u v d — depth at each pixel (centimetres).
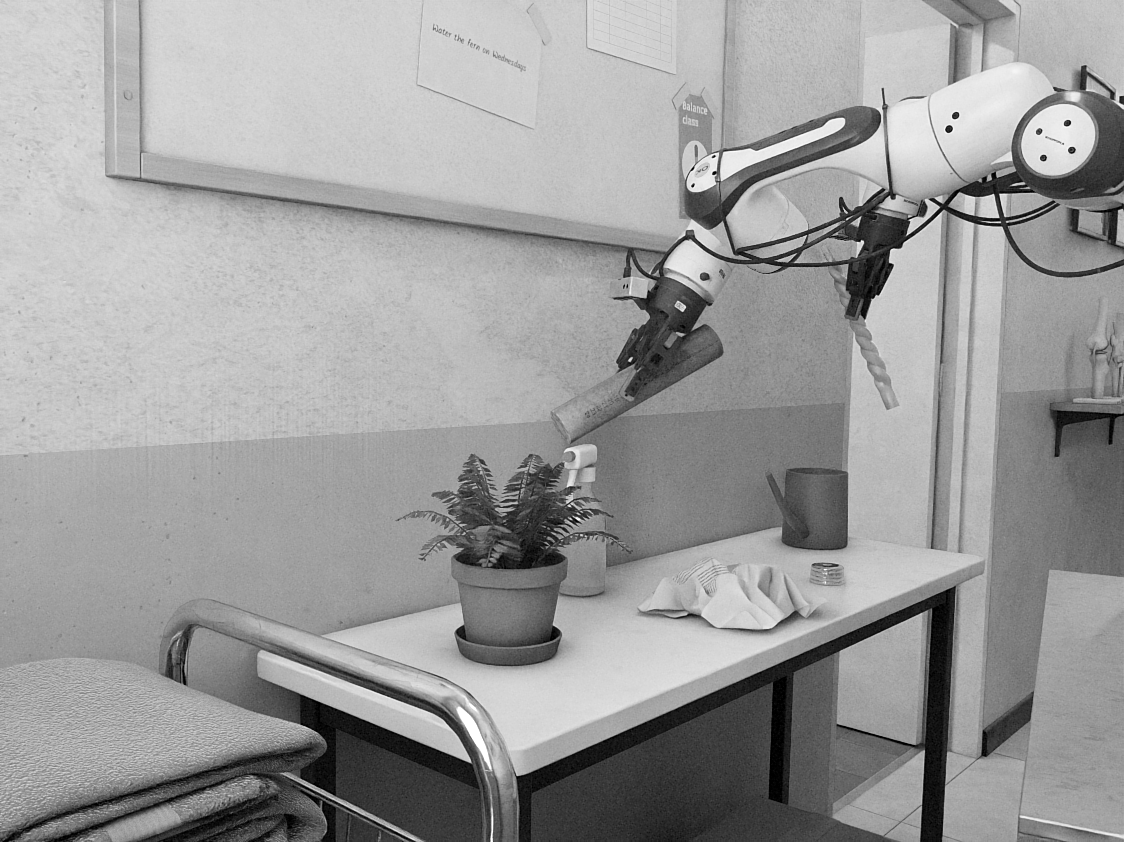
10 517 89.0
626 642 113.1
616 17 143.9
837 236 165.6
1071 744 106.1
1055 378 317.3
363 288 116.0
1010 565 296.1
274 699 110.6
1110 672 130.6
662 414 161.2
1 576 88.8
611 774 157.3
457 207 123.1
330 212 111.9
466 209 124.2
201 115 98.3
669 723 106.0
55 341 90.9
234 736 63.5
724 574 121.8
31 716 65.6
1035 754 103.3
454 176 123.2
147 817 56.7
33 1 87.6
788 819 170.0
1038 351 302.7
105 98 92.6
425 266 122.6
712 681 104.0
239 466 105.6
